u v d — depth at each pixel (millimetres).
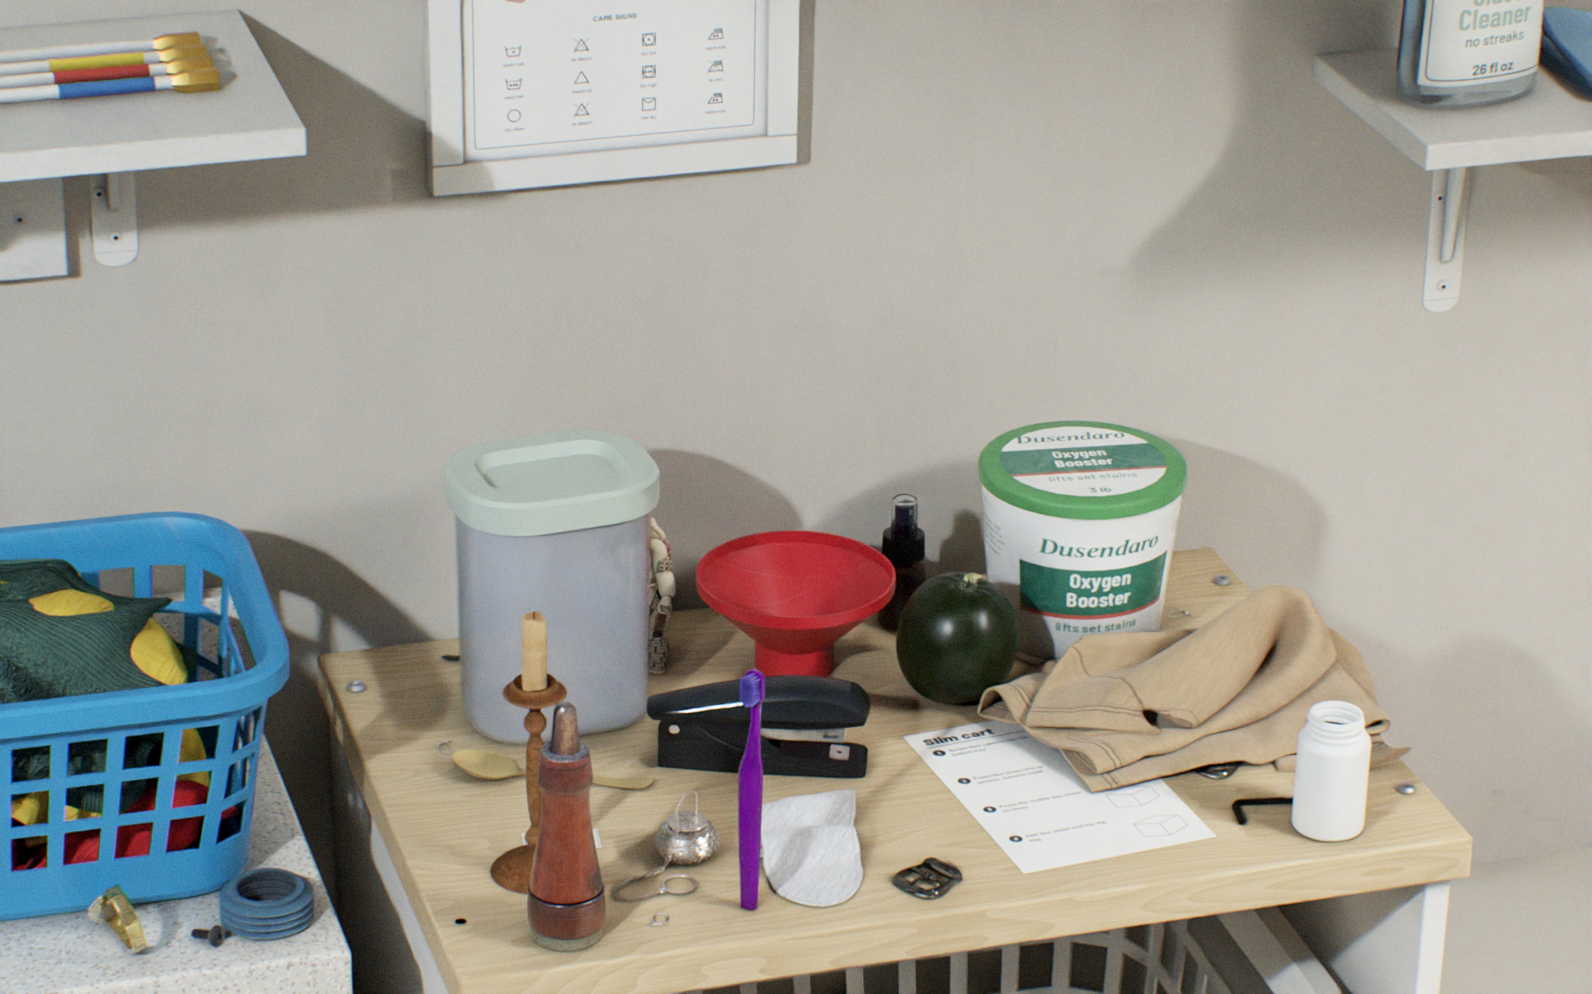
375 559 3021
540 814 2634
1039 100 3019
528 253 2953
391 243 2920
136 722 2629
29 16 2776
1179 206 3090
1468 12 2927
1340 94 3026
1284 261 3136
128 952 2671
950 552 3159
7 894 2687
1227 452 3192
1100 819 2813
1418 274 3175
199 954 2670
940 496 3135
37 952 2669
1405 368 3207
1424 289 3180
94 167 2579
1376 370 3200
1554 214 3187
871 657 3022
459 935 2667
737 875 2740
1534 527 3305
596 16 2876
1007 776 2865
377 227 2912
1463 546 3293
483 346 2974
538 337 2983
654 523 2999
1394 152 3123
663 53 2902
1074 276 3089
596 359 3004
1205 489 3201
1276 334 3161
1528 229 3186
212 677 2996
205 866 2719
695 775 2860
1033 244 3068
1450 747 3373
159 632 2776
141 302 2884
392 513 3009
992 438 3127
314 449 2970
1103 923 2741
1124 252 3092
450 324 2959
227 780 2838
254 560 2804
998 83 3004
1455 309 3198
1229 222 3108
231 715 2664
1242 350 3158
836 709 2834
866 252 3031
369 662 3003
